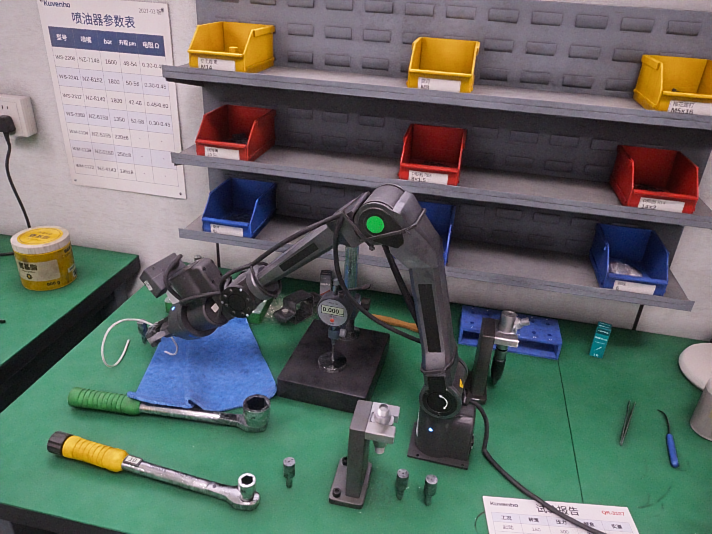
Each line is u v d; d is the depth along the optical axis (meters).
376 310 1.259
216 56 0.987
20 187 1.418
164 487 0.809
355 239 0.741
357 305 0.837
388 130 1.137
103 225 1.419
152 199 1.354
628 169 0.977
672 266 1.167
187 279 0.878
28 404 0.942
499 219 1.174
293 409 0.965
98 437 0.886
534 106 0.910
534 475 0.865
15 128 1.298
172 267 0.912
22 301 1.215
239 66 0.986
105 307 1.430
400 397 1.007
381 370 1.071
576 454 0.908
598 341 1.129
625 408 1.013
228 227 1.139
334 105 1.137
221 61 0.988
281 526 0.763
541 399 1.022
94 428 0.902
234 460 0.859
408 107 1.109
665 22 0.956
